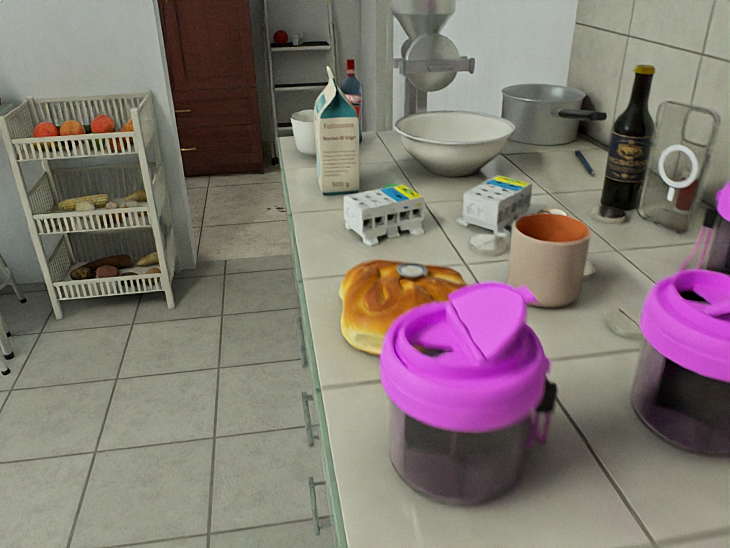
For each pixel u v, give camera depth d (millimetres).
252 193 3425
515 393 369
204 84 3386
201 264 2676
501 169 1039
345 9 3708
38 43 2128
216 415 1820
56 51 2150
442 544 395
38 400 1885
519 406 374
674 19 925
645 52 1003
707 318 422
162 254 2235
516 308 393
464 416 368
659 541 394
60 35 2128
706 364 414
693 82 897
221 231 2980
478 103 1837
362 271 634
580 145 1157
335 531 421
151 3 2130
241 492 1563
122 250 2519
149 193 2119
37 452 1689
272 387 1933
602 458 459
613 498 426
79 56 2171
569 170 1032
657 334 441
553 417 499
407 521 411
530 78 1467
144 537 1444
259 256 2738
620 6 1060
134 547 1419
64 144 2064
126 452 1689
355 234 815
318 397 529
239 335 2190
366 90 3755
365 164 1070
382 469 452
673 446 468
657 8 962
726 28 822
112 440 1730
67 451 1693
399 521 411
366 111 3825
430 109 2368
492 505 422
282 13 3658
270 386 1937
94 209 2243
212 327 2237
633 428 487
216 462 1654
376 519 413
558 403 517
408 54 1085
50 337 2189
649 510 416
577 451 466
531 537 399
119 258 2425
